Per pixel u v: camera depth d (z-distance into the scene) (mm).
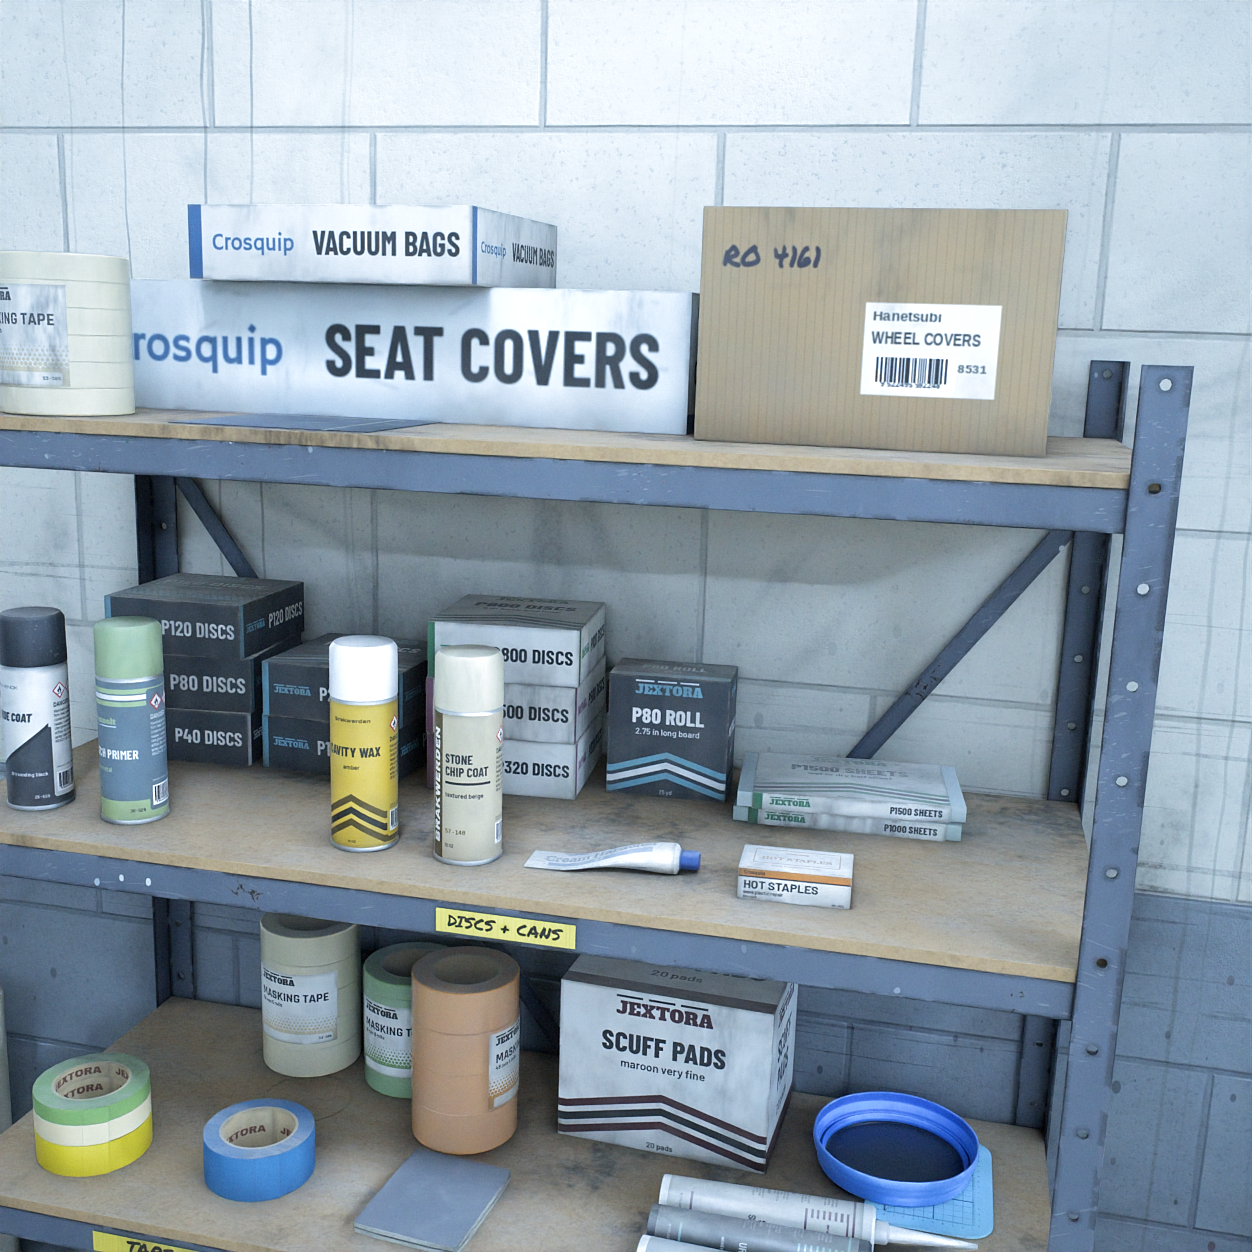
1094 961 1105
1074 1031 1120
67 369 1254
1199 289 1411
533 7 1512
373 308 1346
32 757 1385
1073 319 1445
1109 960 1102
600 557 1616
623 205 1531
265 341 1383
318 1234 1382
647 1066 1520
